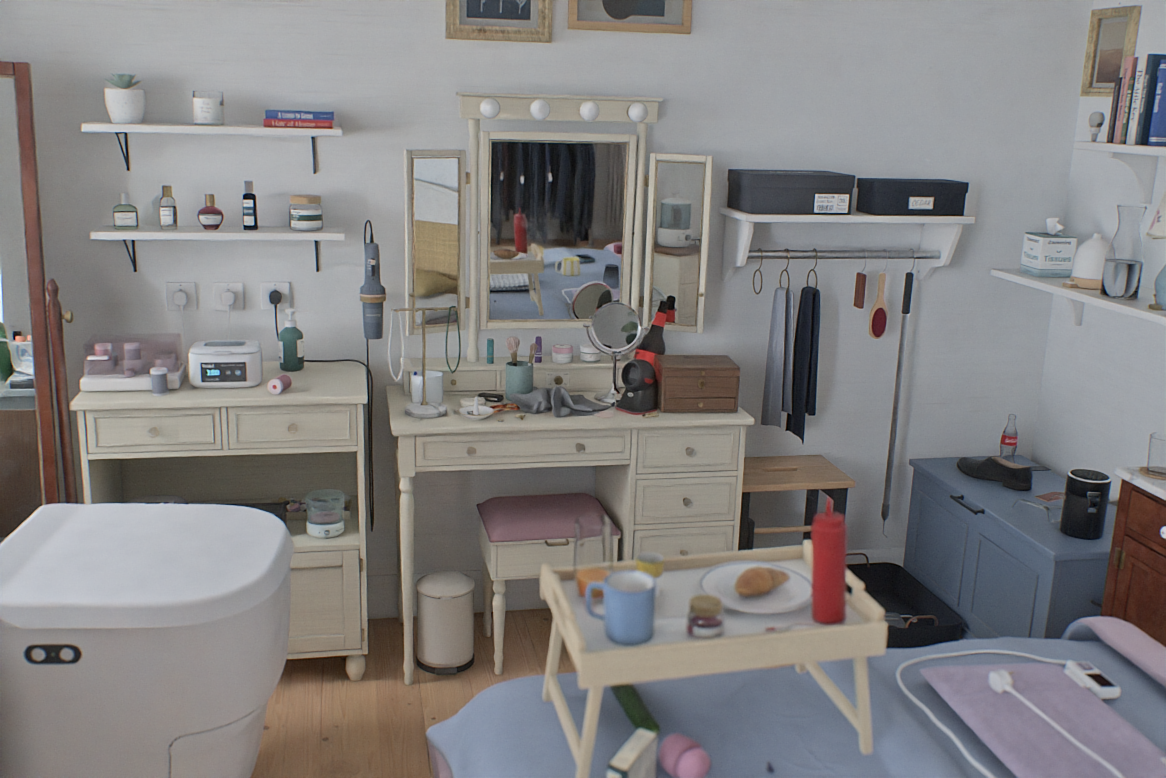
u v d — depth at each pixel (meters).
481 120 3.297
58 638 2.184
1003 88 3.587
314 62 3.168
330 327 3.363
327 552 3.092
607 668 1.719
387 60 3.205
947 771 1.829
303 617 3.133
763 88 3.436
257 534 2.539
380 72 3.209
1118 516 2.927
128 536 2.496
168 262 3.226
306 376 3.171
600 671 1.717
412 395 3.223
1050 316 3.825
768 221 3.284
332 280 3.329
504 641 3.480
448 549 3.613
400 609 3.570
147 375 2.968
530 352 3.277
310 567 3.094
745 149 3.473
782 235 3.567
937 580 3.656
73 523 2.554
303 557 3.082
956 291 3.734
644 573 1.817
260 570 2.353
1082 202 3.645
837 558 1.819
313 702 3.103
